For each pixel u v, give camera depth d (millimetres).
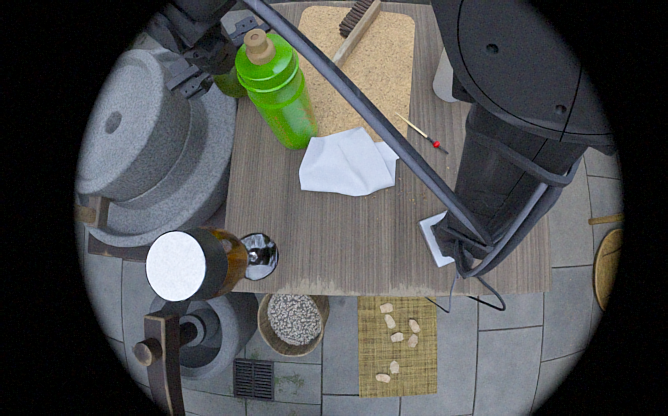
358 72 436
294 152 418
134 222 461
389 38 448
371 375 1015
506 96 58
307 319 854
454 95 87
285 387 1012
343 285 384
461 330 1045
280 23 64
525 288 381
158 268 198
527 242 392
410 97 433
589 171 1155
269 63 236
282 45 240
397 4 468
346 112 424
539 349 1023
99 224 359
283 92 262
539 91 51
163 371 597
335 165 407
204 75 313
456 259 212
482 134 100
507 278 384
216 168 441
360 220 400
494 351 1028
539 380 998
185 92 313
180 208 465
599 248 1072
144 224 461
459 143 419
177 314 686
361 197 405
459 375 1014
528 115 59
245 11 1316
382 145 389
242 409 993
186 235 203
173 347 650
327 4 468
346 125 420
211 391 1005
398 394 1001
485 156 112
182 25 149
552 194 90
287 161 416
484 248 232
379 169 374
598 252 1054
